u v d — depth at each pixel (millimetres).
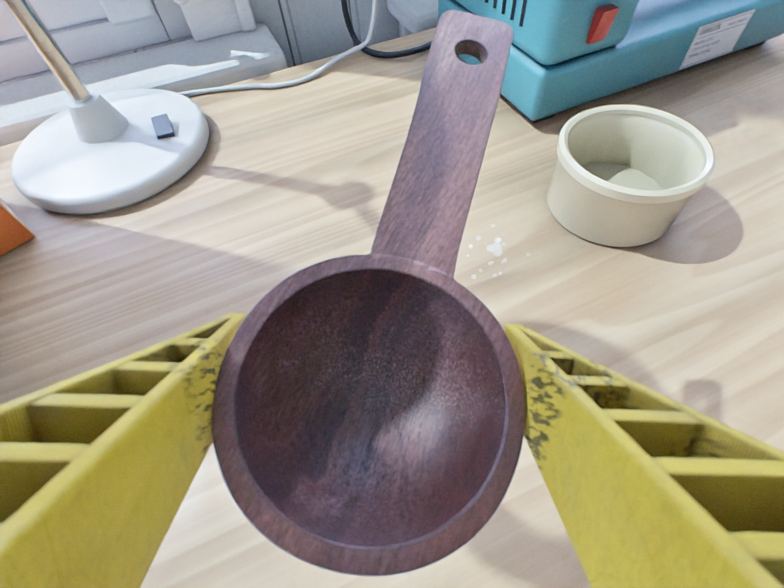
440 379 101
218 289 281
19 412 55
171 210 328
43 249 311
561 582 181
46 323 273
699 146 267
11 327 273
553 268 276
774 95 368
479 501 77
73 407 57
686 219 293
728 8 357
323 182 337
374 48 456
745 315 249
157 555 195
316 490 86
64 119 373
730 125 348
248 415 83
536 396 81
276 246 300
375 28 548
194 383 70
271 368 91
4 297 288
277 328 90
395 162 346
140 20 432
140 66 440
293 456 89
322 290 92
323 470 91
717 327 245
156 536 59
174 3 446
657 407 67
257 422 85
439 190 100
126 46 456
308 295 91
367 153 354
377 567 72
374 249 93
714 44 371
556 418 72
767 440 209
